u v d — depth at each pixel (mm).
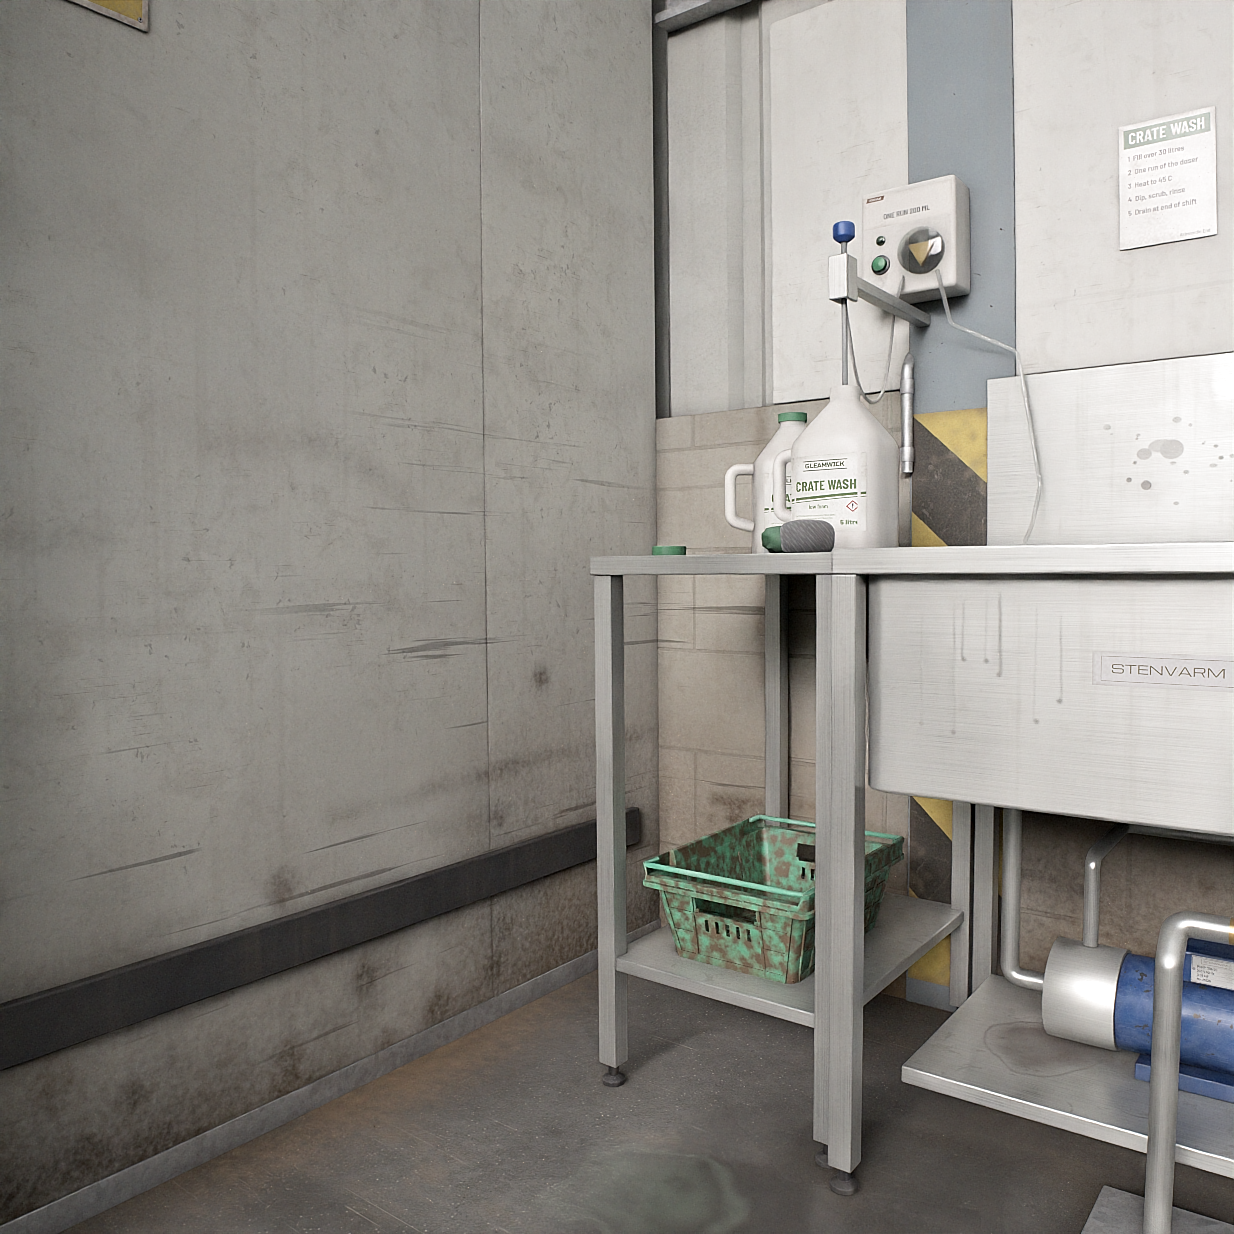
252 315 1485
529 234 1954
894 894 1955
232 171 1451
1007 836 1566
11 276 1218
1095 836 1758
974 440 1854
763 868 1923
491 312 1877
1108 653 1156
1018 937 1572
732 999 1516
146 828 1372
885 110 1934
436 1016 1803
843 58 1981
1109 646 1155
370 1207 1341
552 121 1999
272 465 1518
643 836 2294
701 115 2260
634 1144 1492
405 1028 1746
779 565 1426
